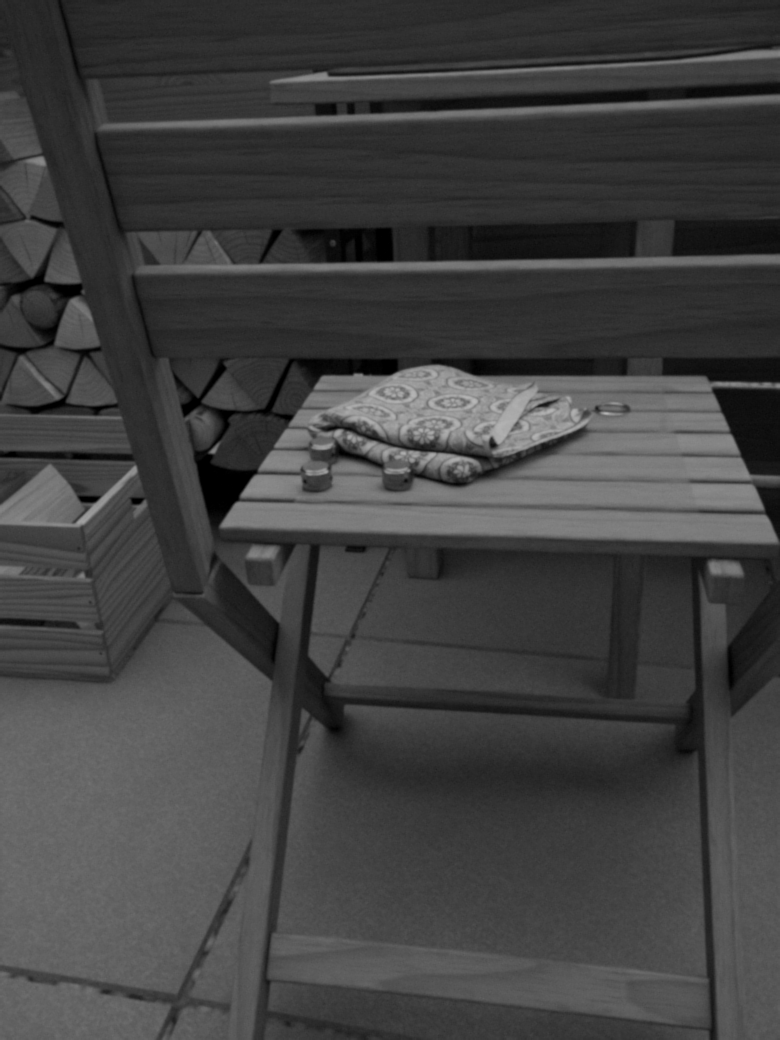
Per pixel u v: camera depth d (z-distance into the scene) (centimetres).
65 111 49.6
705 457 78.6
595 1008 75.3
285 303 56.1
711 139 47.4
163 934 94.7
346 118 49.7
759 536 66.1
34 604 128.9
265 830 82.6
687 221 165.5
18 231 151.3
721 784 78.9
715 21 44.3
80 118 50.3
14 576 127.8
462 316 55.0
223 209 53.1
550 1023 84.4
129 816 109.5
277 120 50.4
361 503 74.7
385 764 115.2
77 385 161.7
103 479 164.0
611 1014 75.0
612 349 55.0
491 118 48.2
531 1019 84.8
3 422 162.4
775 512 169.9
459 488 75.5
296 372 151.1
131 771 116.3
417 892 97.8
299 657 88.2
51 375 162.2
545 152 48.8
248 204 52.7
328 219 52.6
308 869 101.2
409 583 153.6
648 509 71.2
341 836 105.1
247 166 51.4
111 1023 86.5
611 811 106.6
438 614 144.8
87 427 160.1
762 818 104.8
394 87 93.5
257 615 83.6
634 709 103.9
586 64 90.8
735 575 64.6
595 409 89.0
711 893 76.2
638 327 53.9
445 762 115.0
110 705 128.4
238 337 58.0
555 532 68.0
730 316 52.8
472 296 54.2
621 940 91.6
